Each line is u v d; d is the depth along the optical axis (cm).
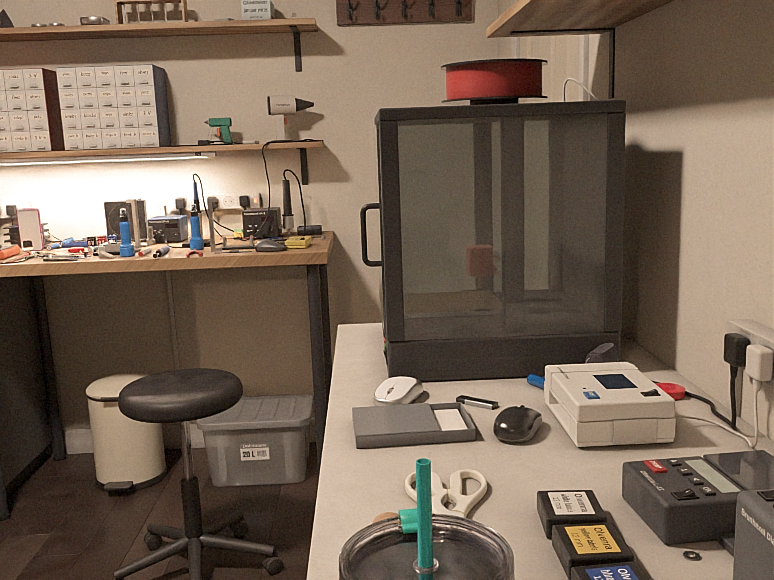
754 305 104.7
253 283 299.0
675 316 131.7
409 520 41.4
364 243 131.1
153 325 300.7
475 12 283.1
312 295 242.9
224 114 286.8
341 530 81.5
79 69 264.8
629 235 152.9
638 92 144.7
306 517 247.9
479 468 95.6
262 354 304.4
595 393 101.7
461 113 122.2
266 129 288.3
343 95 287.0
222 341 302.9
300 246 246.8
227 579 213.8
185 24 262.3
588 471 93.6
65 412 306.1
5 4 276.9
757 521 61.3
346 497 89.1
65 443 307.0
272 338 303.4
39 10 277.7
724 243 112.7
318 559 75.9
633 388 104.0
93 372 303.4
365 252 131.4
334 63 284.7
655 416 99.4
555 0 122.4
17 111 266.6
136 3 270.9
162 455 281.0
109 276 296.5
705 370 120.8
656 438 99.7
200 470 287.3
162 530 225.2
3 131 267.7
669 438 100.1
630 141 150.1
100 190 290.4
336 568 74.2
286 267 298.3
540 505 81.2
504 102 137.5
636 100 145.9
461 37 284.6
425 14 280.7
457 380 131.0
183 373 217.9
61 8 277.8
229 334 302.5
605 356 122.7
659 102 134.8
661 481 80.2
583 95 176.3
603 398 100.5
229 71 283.9
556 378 109.9
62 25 269.5
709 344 119.0
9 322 273.3
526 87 134.0
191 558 207.0
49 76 270.3
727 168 110.8
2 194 289.4
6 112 266.6
